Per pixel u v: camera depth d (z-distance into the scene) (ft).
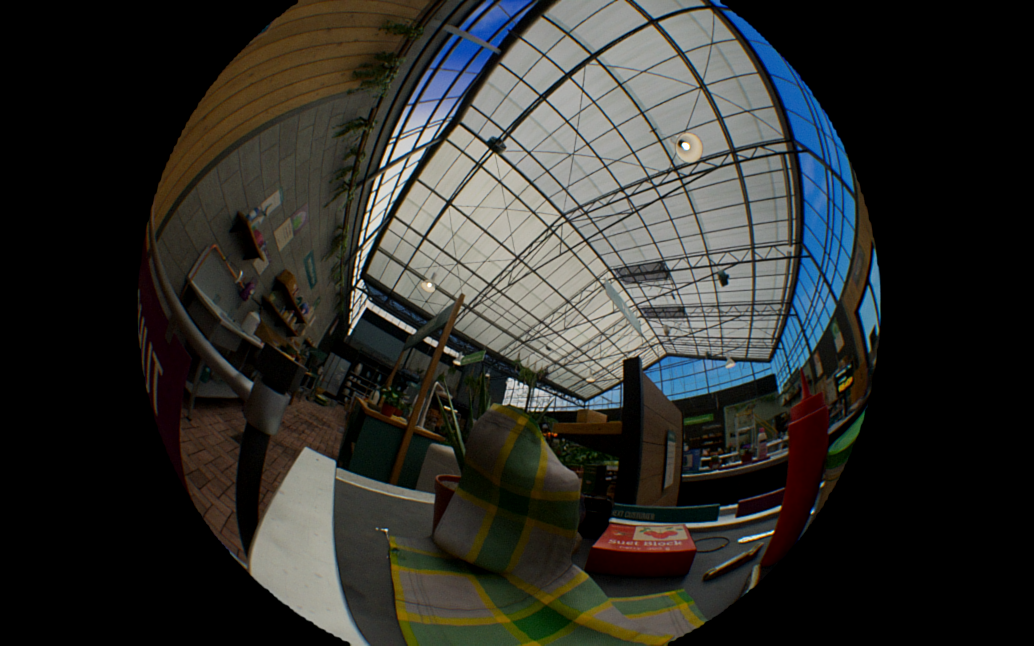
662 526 0.509
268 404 0.467
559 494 0.467
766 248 10.109
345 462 4.338
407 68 4.716
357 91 3.614
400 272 25.882
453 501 0.502
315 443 6.018
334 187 7.055
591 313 30.754
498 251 24.569
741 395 21.412
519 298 28.967
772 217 7.820
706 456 20.517
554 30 5.829
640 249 20.543
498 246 24.167
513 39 6.812
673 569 0.204
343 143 5.370
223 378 0.344
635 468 1.373
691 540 0.288
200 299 1.498
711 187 10.387
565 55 7.440
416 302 29.068
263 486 1.445
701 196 11.597
